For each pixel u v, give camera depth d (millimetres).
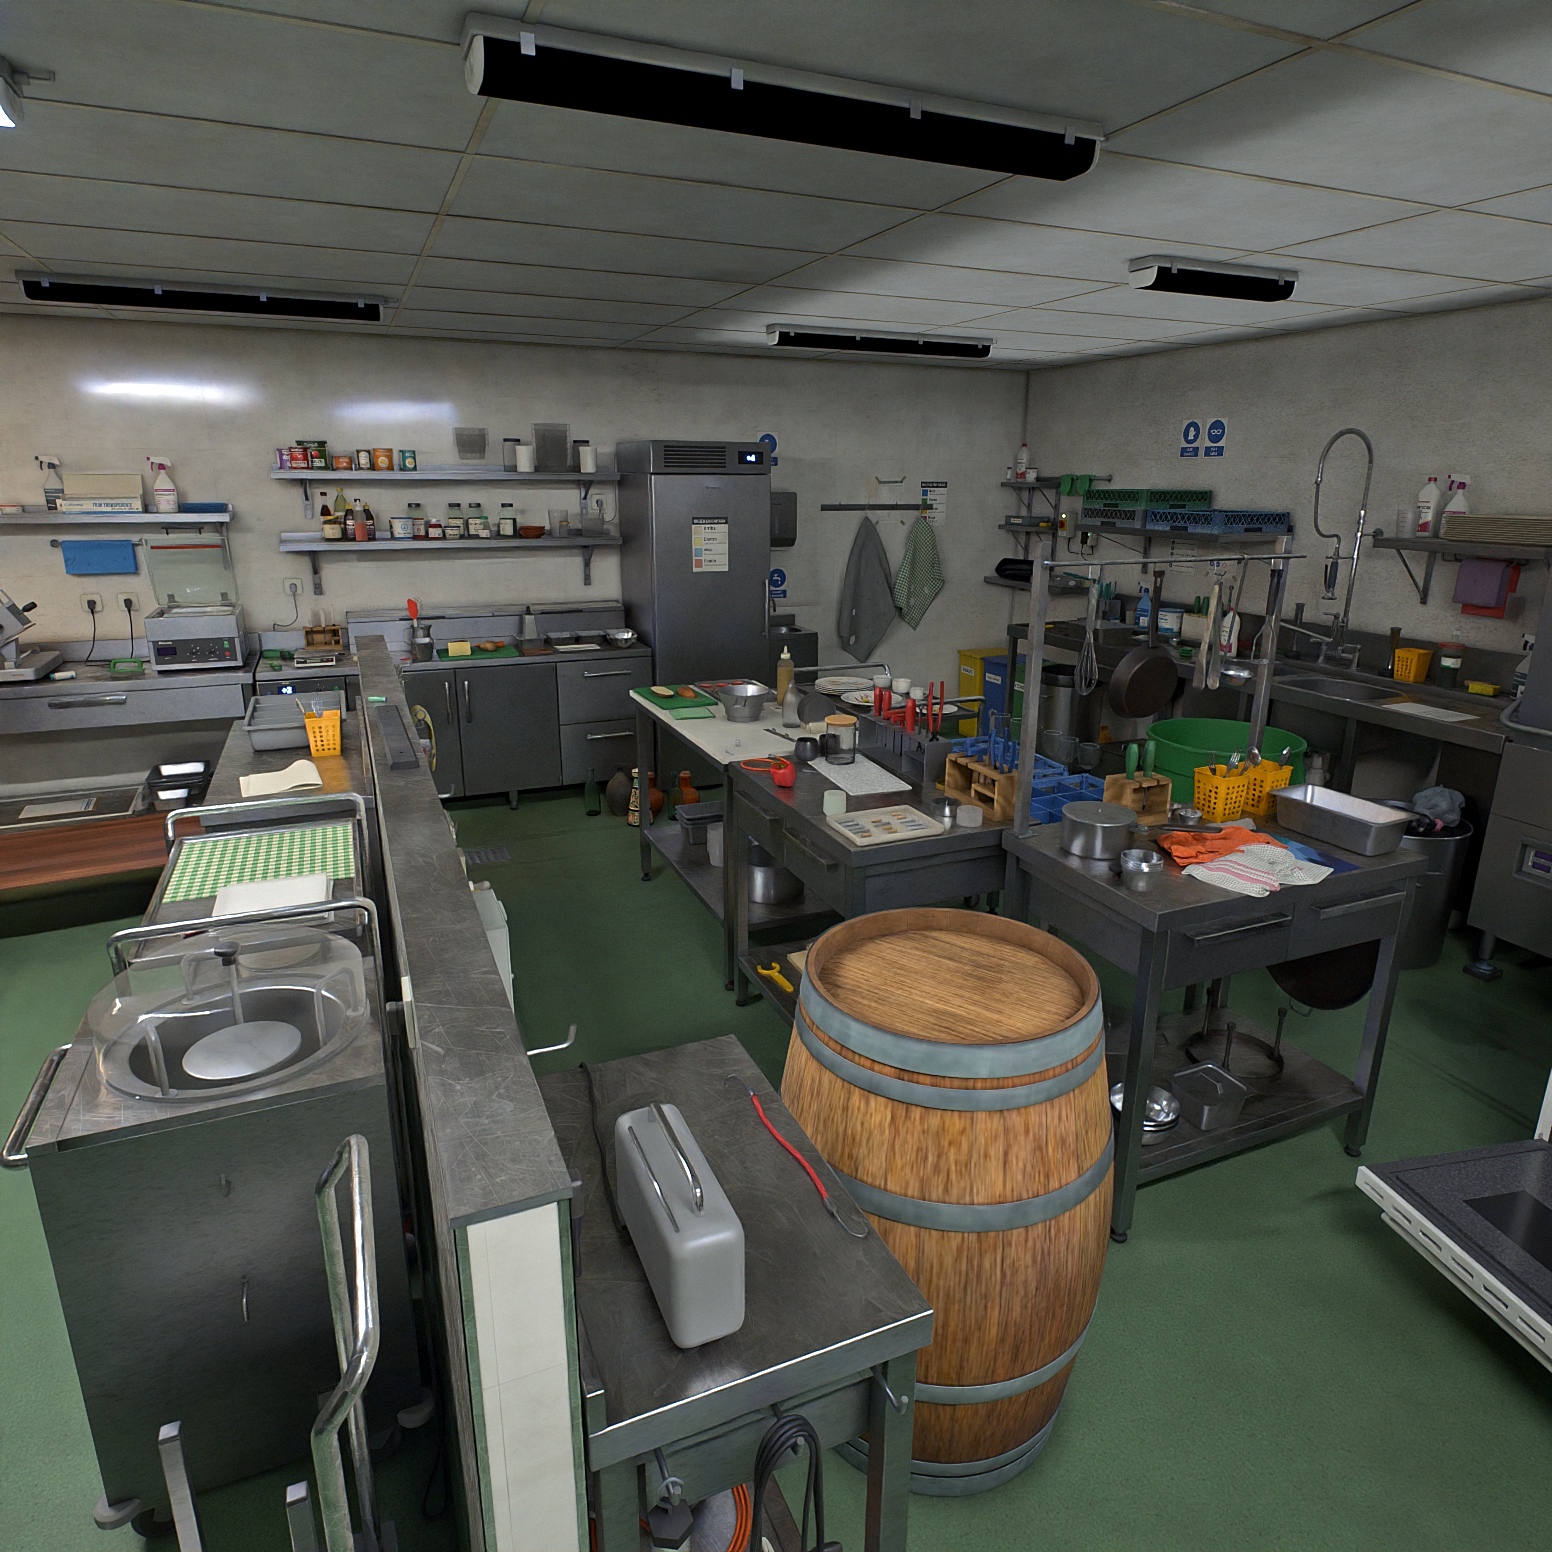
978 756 2919
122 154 2331
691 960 3919
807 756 3343
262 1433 1757
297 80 1881
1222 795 2776
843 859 2624
